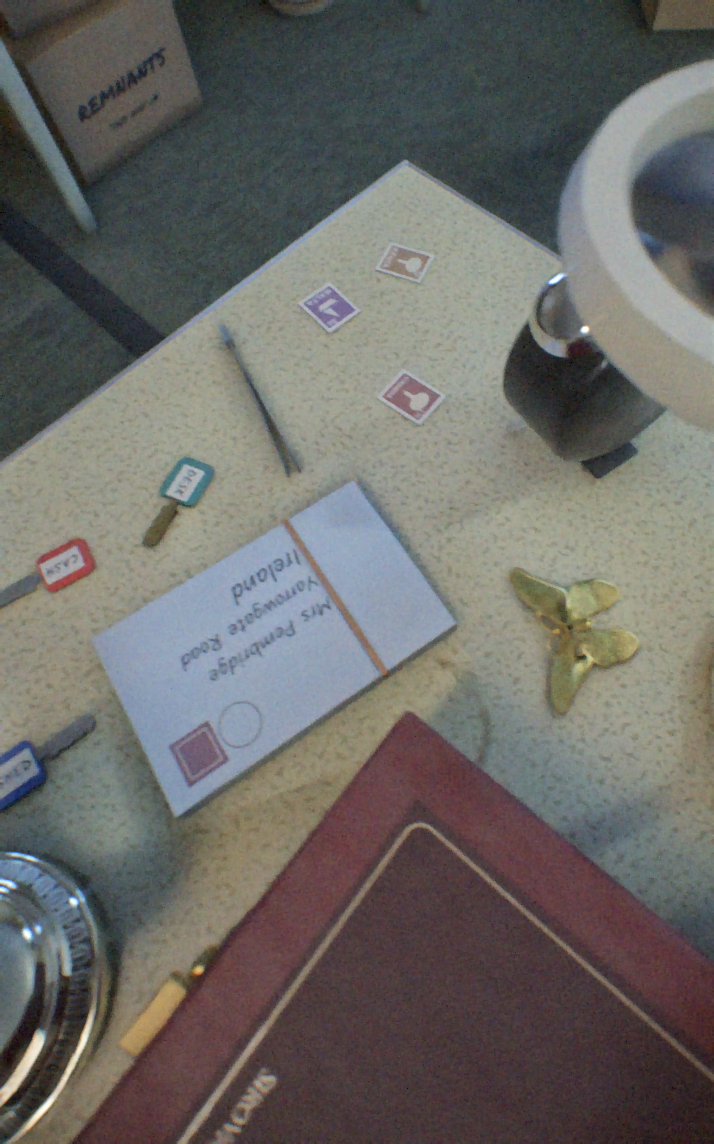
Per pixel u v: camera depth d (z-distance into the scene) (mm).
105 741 330
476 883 212
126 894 301
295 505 384
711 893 299
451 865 214
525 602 358
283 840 310
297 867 214
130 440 404
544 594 356
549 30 1825
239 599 346
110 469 396
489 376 422
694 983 200
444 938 205
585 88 1716
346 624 340
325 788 320
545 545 372
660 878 302
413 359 428
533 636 350
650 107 180
